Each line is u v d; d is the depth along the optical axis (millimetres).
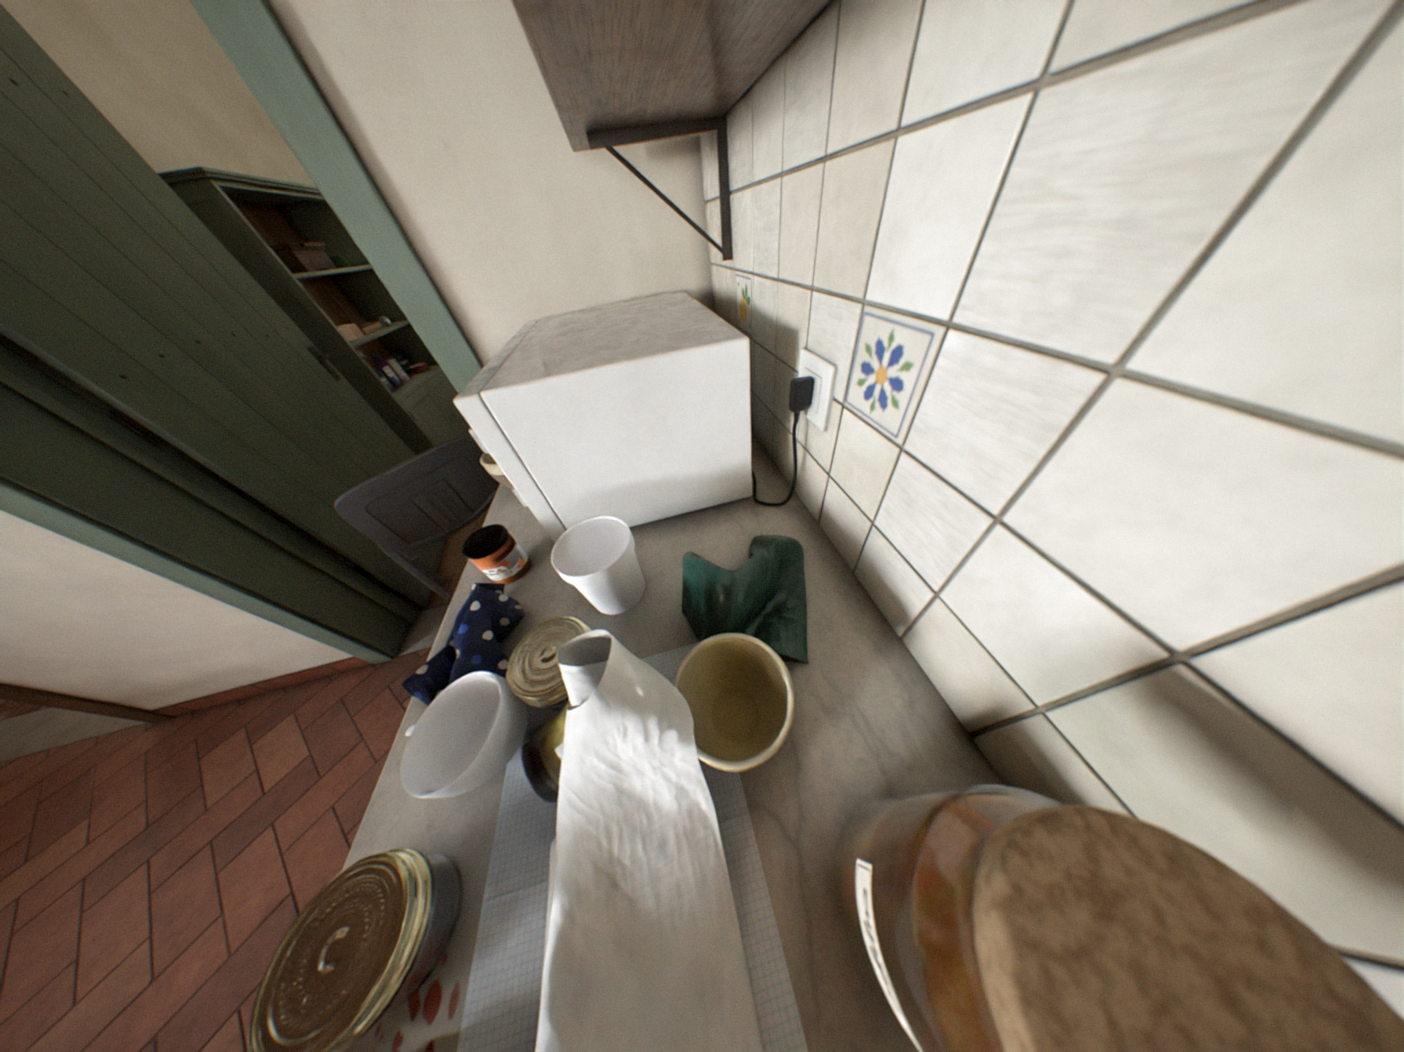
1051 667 198
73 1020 748
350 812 1007
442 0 420
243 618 1056
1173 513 132
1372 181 80
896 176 217
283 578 1075
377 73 446
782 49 280
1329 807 110
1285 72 87
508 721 283
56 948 842
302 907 858
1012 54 143
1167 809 156
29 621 871
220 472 957
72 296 771
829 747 294
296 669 1303
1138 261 124
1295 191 90
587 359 373
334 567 1246
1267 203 95
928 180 196
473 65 462
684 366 368
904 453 281
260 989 179
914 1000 115
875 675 334
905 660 341
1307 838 116
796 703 324
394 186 522
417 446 2174
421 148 502
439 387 2407
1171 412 126
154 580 884
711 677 328
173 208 1084
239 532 992
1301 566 105
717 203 563
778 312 444
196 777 1129
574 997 192
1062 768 206
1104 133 123
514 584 482
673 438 430
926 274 215
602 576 348
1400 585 90
